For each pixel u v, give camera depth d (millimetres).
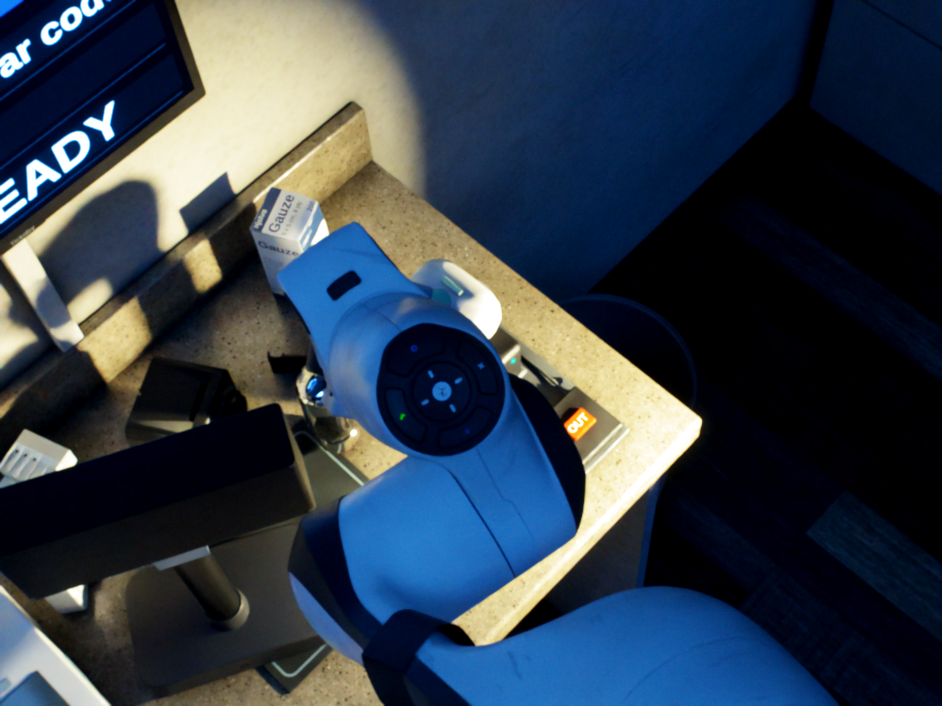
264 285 1519
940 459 2364
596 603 649
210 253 1463
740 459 2382
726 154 2527
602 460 1401
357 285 875
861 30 2355
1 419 1370
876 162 2658
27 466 1337
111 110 1135
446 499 793
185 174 1383
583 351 1460
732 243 2588
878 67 2386
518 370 1426
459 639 741
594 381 1443
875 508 2328
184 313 1496
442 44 1588
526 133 1882
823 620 2242
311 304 873
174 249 1438
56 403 1422
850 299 2519
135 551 1071
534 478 791
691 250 2585
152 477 1031
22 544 1012
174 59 1155
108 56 1095
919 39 2270
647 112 2143
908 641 2219
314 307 872
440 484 797
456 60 1632
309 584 790
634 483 1388
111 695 1312
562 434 817
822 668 2206
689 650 590
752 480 2363
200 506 1041
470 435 749
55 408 1426
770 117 2582
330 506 818
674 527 2330
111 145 1162
